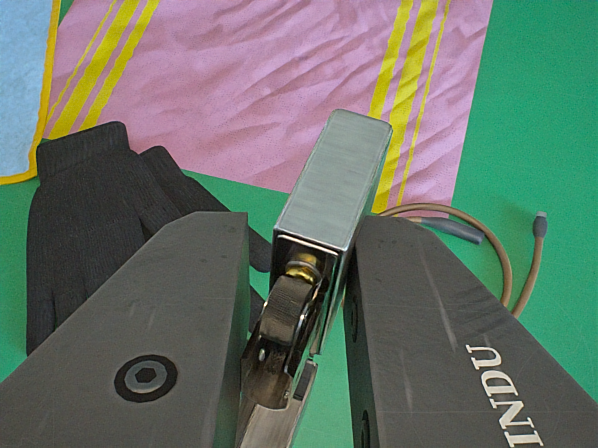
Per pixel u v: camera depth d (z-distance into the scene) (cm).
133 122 51.5
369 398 8.2
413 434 7.3
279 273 10.4
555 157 47.9
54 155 49.1
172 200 46.7
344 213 9.9
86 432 7.2
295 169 48.6
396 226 11.1
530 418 7.5
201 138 50.4
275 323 9.1
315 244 9.6
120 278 9.7
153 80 53.4
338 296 11.2
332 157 10.6
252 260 44.2
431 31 54.4
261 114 51.2
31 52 55.5
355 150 10.8
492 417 7.5
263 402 10.8
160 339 8.5
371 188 10.3
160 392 7.7
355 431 9.8
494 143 48.8
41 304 43.4
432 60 52.9
